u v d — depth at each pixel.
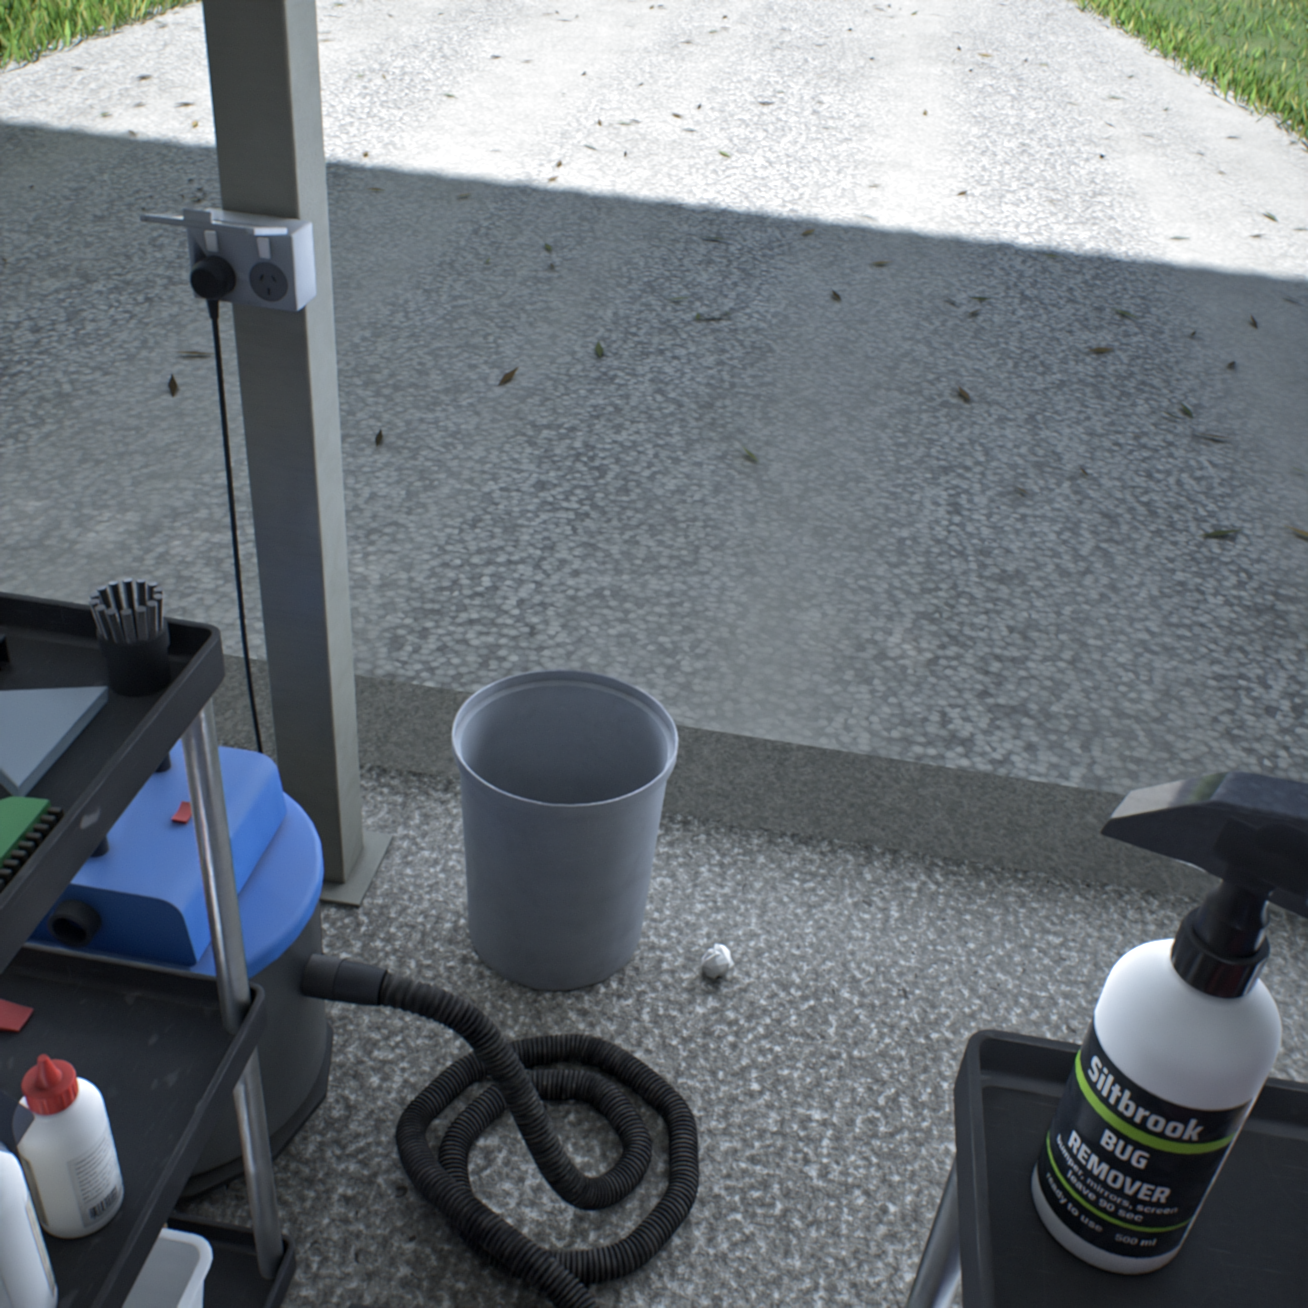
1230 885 0.523
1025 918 2.062
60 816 0.805
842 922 2.023
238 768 1.470
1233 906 0.524
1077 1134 0.596
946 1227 0.740
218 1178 1.509
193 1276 1.174
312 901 1.446
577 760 1.962
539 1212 1.580
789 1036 1.831
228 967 1.103
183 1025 1.151
